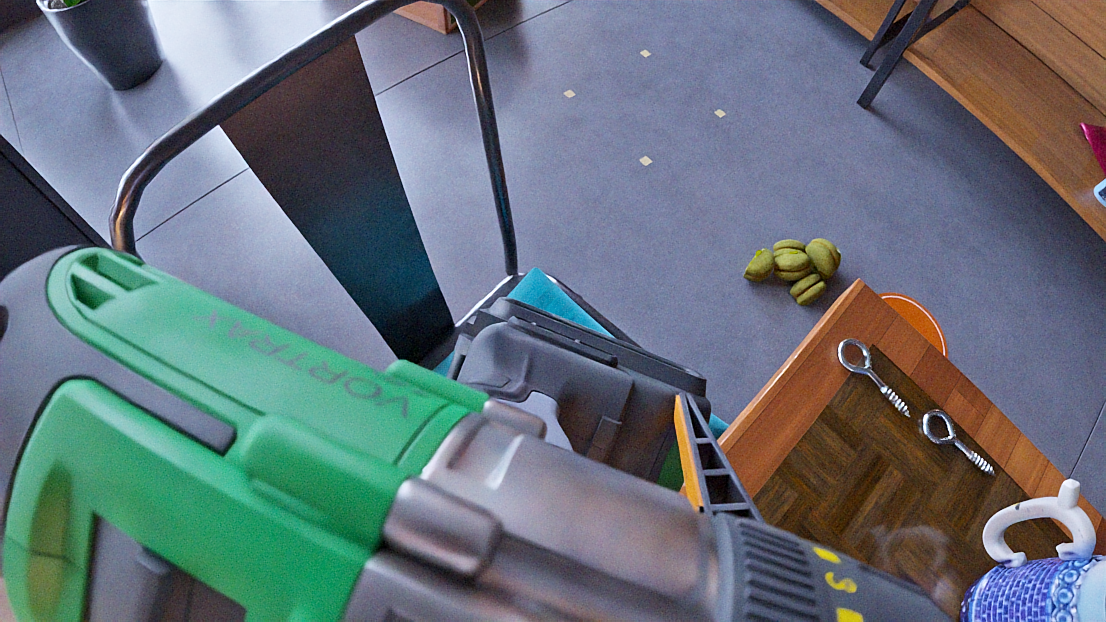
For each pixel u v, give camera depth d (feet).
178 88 4.913
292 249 4.242
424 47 5.264
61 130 4.647
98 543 0.175
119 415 0.185
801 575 0.219
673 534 0.221
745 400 3.986
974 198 5.015
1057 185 4.151
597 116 5.008
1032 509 1.026
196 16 5.389
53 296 0.218
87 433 0.176
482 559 0.178
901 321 1.516
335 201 1.677
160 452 0.179
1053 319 4.502
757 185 4.813
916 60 4.622
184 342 0.224
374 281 1.982
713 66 5.424
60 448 0.173
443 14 5.139
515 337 0.682
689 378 0.762
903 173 5.047
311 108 1.449
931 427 1.379
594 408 0.663
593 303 4.223
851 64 5.670
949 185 5.049
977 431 1.391
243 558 0.169
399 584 0.171
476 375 0.645
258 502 0.178
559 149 4.814
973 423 1.400
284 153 1.456
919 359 1.470
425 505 0.181
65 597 0.176
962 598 1.194
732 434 1.349
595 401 0.663
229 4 5.481
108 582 0.176
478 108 1.934
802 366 1.436
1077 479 3.864
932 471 1.329
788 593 0.207
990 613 1.053
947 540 1.255
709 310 4.267
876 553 1.236
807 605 0.205
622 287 4.296
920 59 4.598
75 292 0.231
